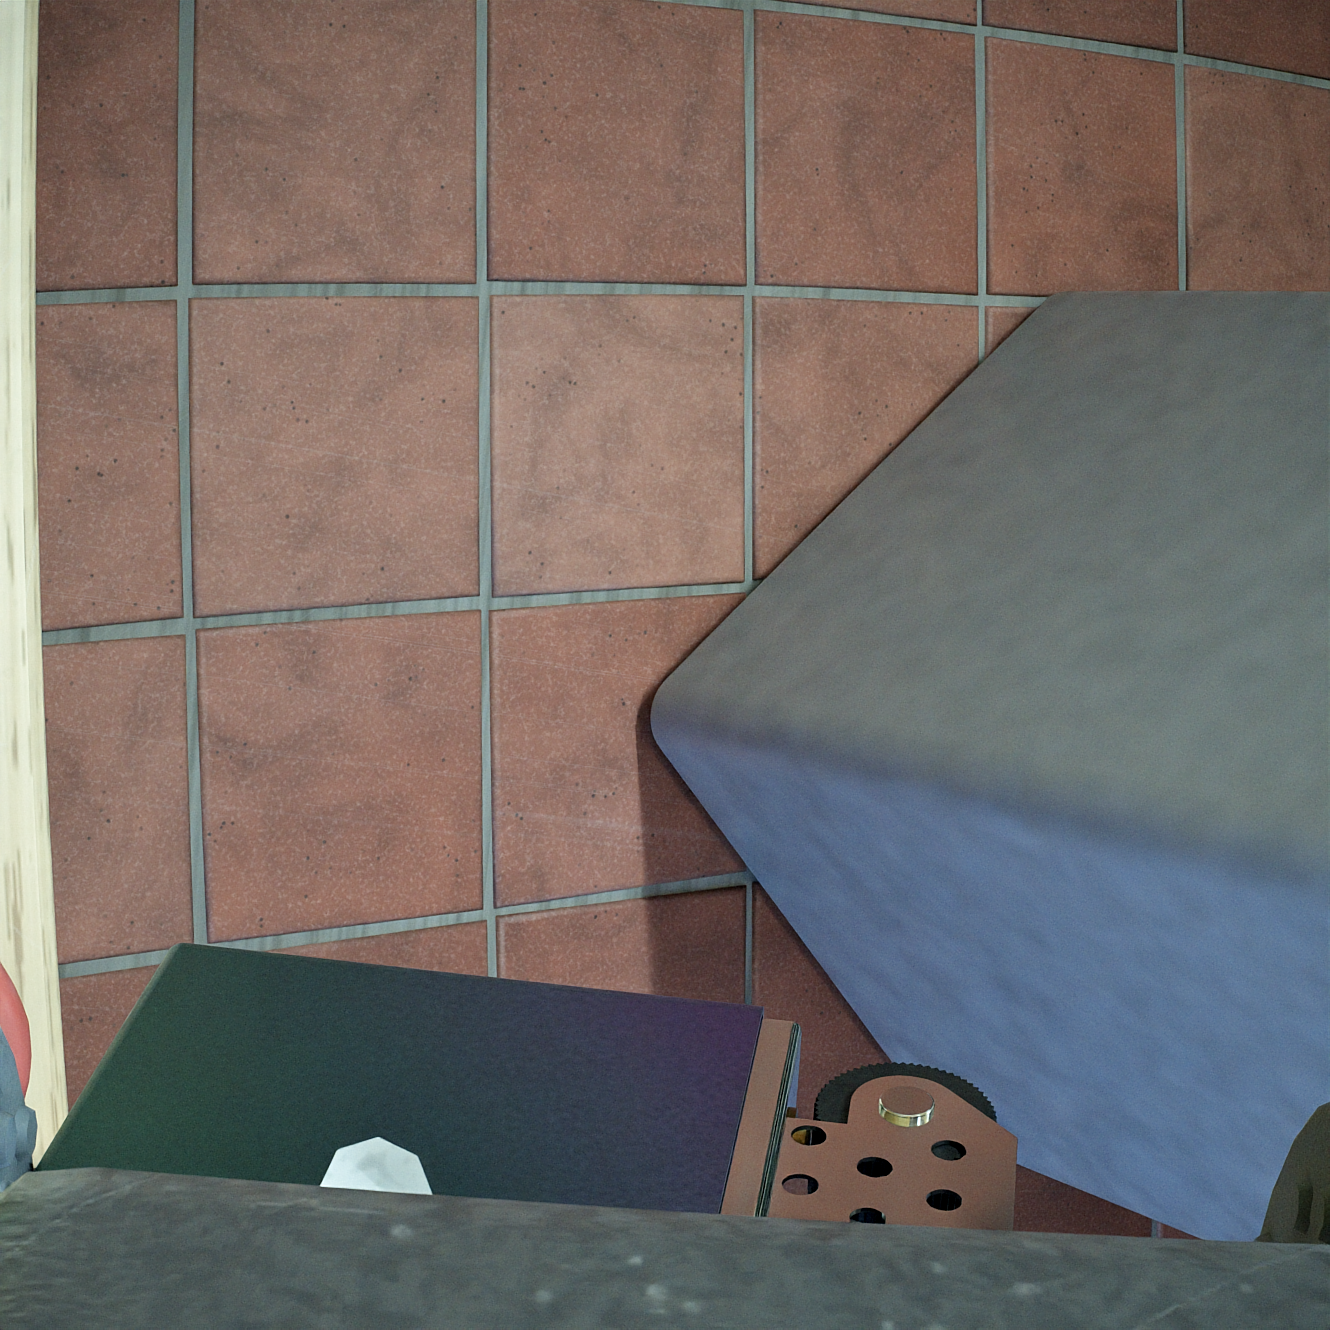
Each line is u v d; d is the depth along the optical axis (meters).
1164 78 1.369
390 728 1.181
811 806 1.158
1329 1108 0.121
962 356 1.324
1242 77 1.402
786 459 1.274
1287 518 1.028
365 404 1.140
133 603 1.096
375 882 1.192
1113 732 0.985
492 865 1.229
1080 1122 1.223
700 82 1.202
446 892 1.215
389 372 1.143
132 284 1.065
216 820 1.140
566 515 1.210
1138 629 1.030
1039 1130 1.277
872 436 1.301
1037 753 1.004
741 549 1.270
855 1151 0.136
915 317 1.302
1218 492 1.075
